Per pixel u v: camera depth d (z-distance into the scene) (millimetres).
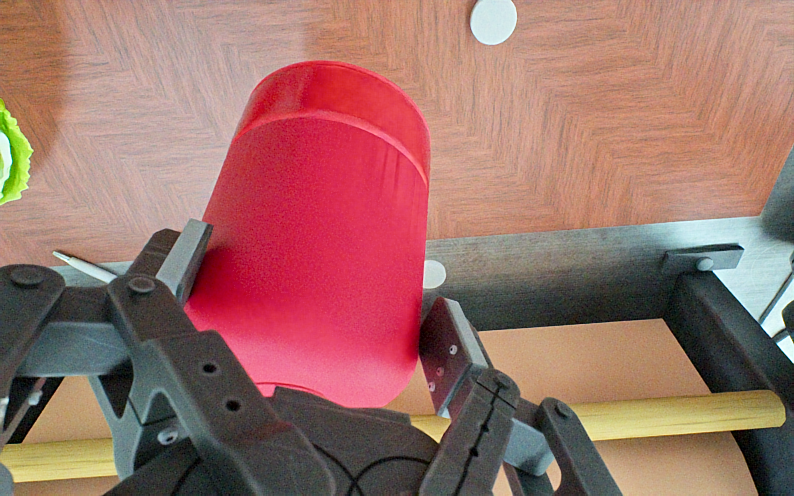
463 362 138
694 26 265
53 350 93
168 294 103
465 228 342
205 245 134
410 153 186
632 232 351
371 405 161
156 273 115
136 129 288
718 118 299
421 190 188
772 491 288
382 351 142
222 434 73
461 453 92
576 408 281
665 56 275
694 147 311
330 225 146
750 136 307
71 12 248
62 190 310
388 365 145
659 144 308
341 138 167
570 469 113
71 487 298
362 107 178
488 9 251
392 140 179
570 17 260
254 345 130
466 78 277
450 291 379
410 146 187
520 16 258
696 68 279
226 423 75
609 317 405
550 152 308
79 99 275
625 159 314
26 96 273
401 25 259
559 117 294
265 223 144
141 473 70
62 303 95
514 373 331
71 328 92
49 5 246
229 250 142
